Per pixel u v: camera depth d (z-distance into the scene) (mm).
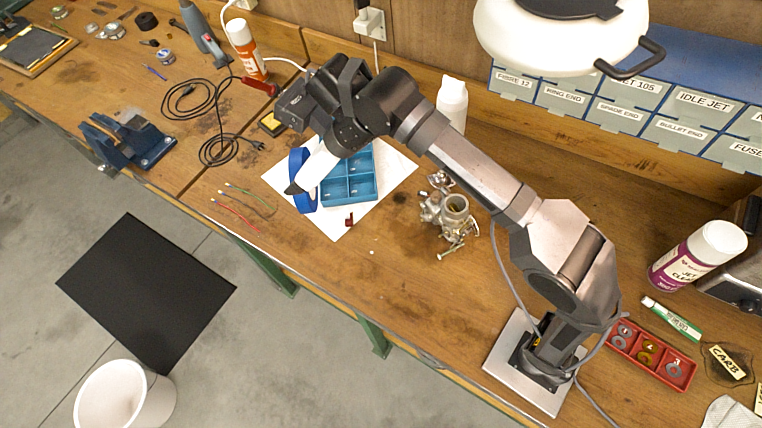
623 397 714
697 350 737
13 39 1585
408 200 989
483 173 409
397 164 1050
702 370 720
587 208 915
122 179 2348
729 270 698
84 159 2479
